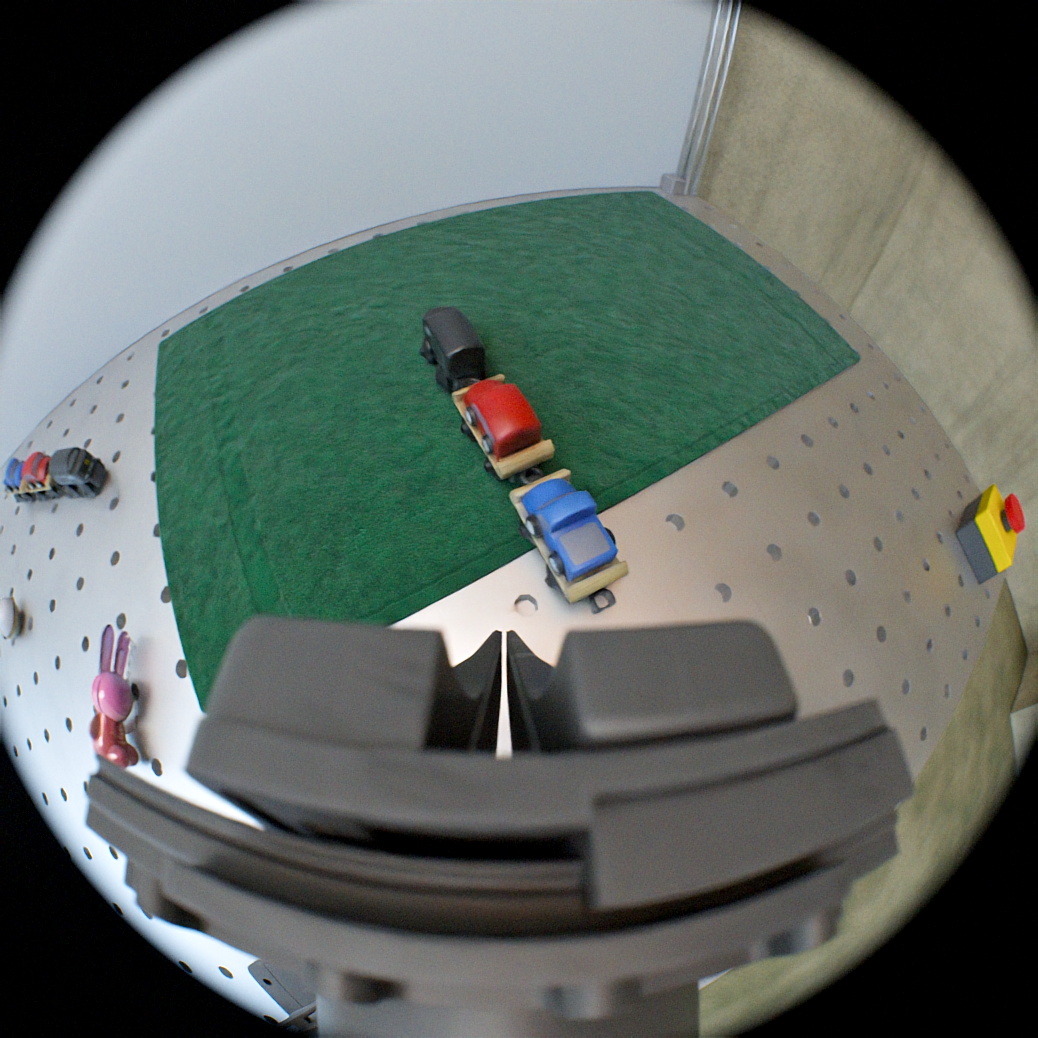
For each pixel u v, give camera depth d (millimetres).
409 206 405
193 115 164
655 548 253
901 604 242
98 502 241
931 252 924
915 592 247
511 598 236
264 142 244
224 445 264
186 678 197
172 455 259
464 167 388
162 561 227
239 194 279
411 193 390
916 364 1314
